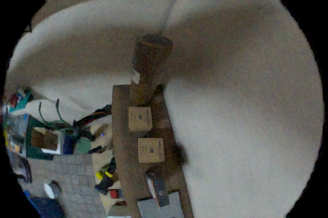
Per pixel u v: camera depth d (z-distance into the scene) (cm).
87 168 120.6
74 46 34.1
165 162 36.6
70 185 88.4
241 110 15.2
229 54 15.6
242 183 12.8
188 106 32.3
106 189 44.7
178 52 34.3
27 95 25.8
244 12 7.5
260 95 11.1
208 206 20.5
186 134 34.3
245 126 14.4
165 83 48.5
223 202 15.8
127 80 78.7
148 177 25.4
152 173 27.6
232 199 13.6
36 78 29.3
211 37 18.6
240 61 13.7
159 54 22.5
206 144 25.0
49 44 20.2
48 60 28.3
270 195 5.1
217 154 21.0
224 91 18.8
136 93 37.2
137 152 35.2
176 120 40.7
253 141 12.5
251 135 13.1
